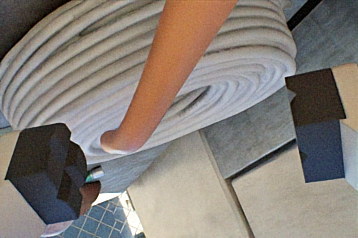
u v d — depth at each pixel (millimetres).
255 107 519
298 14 673
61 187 115
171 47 154
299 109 98
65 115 231
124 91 225
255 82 293
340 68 103
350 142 94
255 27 243
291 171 502
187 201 775
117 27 223
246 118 542
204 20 151
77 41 227
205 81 255
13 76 252
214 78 257
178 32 153
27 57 241
